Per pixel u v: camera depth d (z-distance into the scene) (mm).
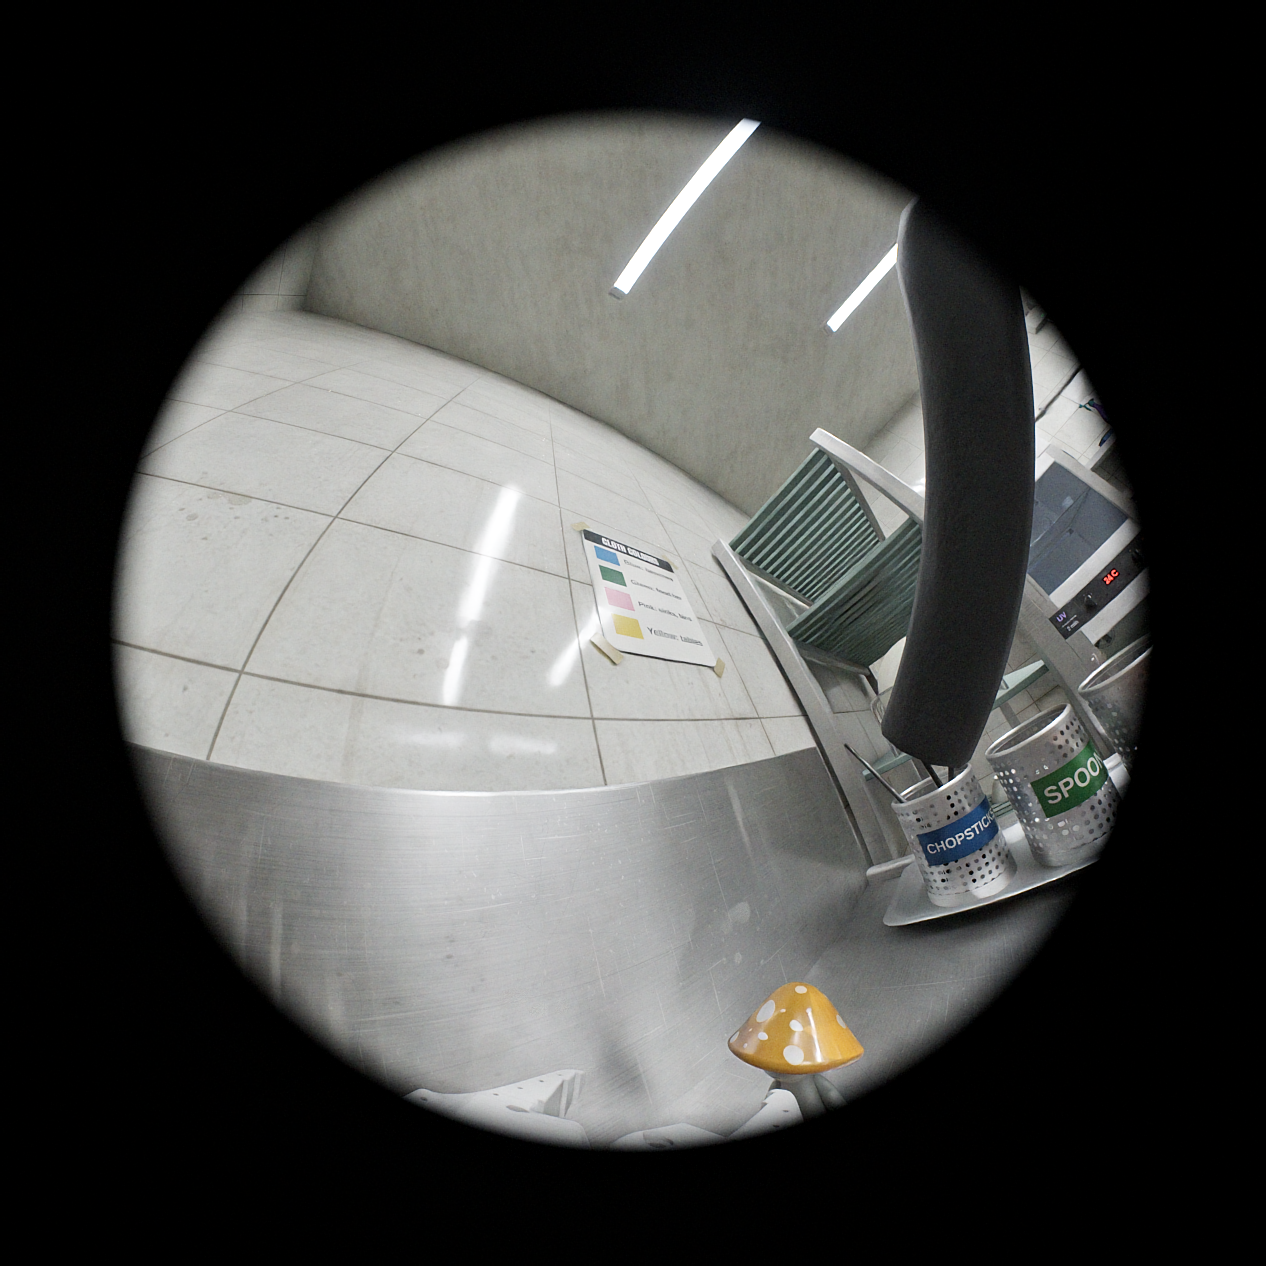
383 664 201
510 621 307
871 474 486
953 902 149
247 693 120
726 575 810
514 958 114
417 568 274
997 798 537
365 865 106
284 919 64
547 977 114
